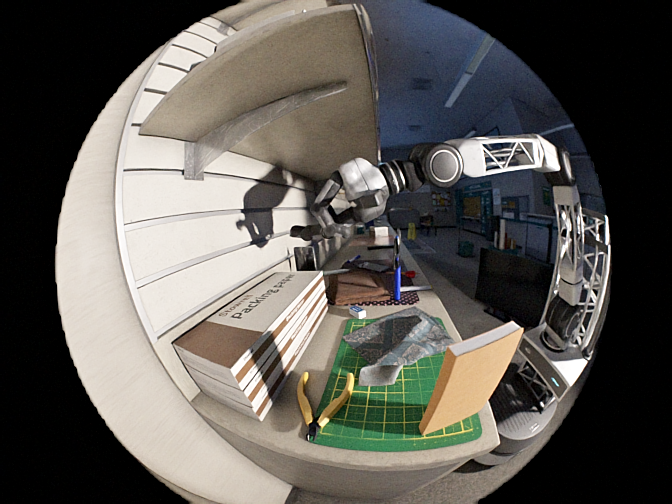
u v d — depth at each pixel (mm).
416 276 656
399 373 255
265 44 75
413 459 117
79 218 57
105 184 94
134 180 135
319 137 339
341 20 55
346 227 322
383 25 1152
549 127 1106
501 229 2110
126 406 81
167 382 178
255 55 87
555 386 176
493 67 1205
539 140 168
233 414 191
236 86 129
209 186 280
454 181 259
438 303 448
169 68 90
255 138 288
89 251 83
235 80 117
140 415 98
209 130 206
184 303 232
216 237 306
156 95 107
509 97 1968
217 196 303
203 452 173
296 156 446
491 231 4864
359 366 285
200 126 184
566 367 171
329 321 441
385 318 416
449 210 9070
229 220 339
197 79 88
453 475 333
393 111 4713
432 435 139
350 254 1122
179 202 221
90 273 85
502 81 1515
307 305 371
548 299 425
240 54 79
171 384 184
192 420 193
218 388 185
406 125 5741
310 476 198
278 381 244
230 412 194
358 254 1101
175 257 220
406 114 4841
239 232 370
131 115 82
